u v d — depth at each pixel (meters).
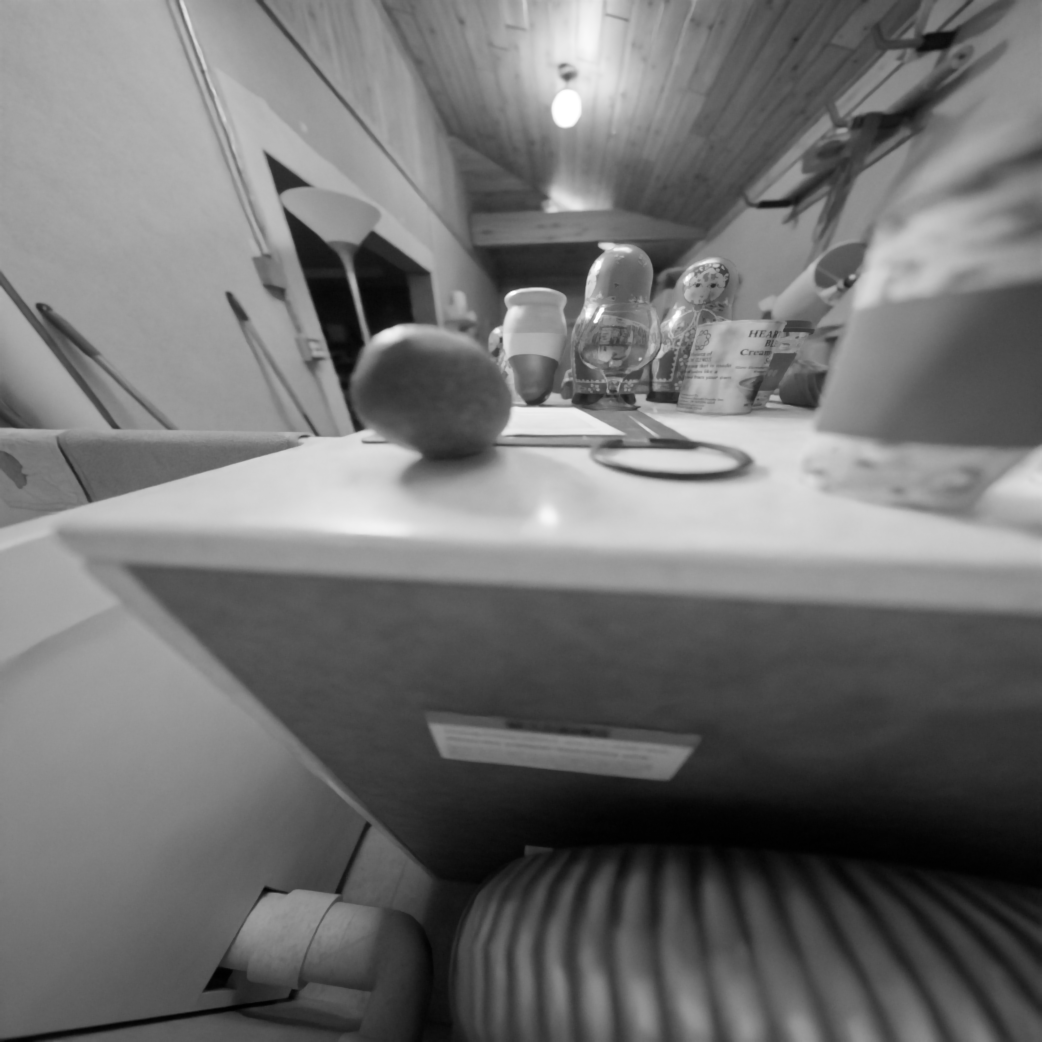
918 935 0.127
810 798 0.190
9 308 0.628
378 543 0.100
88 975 0.237
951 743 0.139
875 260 0.104
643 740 0.162
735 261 2.844
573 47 1.835
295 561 0.105
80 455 0.496
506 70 2.076
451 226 3.075
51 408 0.692
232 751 0.336
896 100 1.468
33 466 0.517
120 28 0.844
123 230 0.875
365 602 0.117
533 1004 0.142
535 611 0.112
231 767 0.336
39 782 0.208
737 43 1.633
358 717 0.179
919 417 0.102
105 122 0.828
